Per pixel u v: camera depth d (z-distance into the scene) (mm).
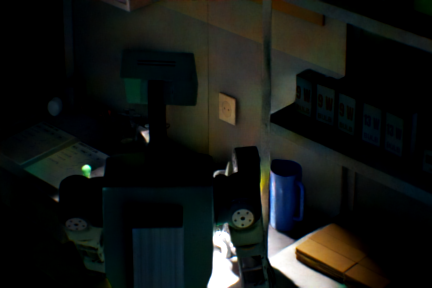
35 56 5914
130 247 2807
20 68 5855
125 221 2783
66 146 4278
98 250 3030
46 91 6027
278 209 3698
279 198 3682
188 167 2843
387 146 3016
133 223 2682
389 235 3562
